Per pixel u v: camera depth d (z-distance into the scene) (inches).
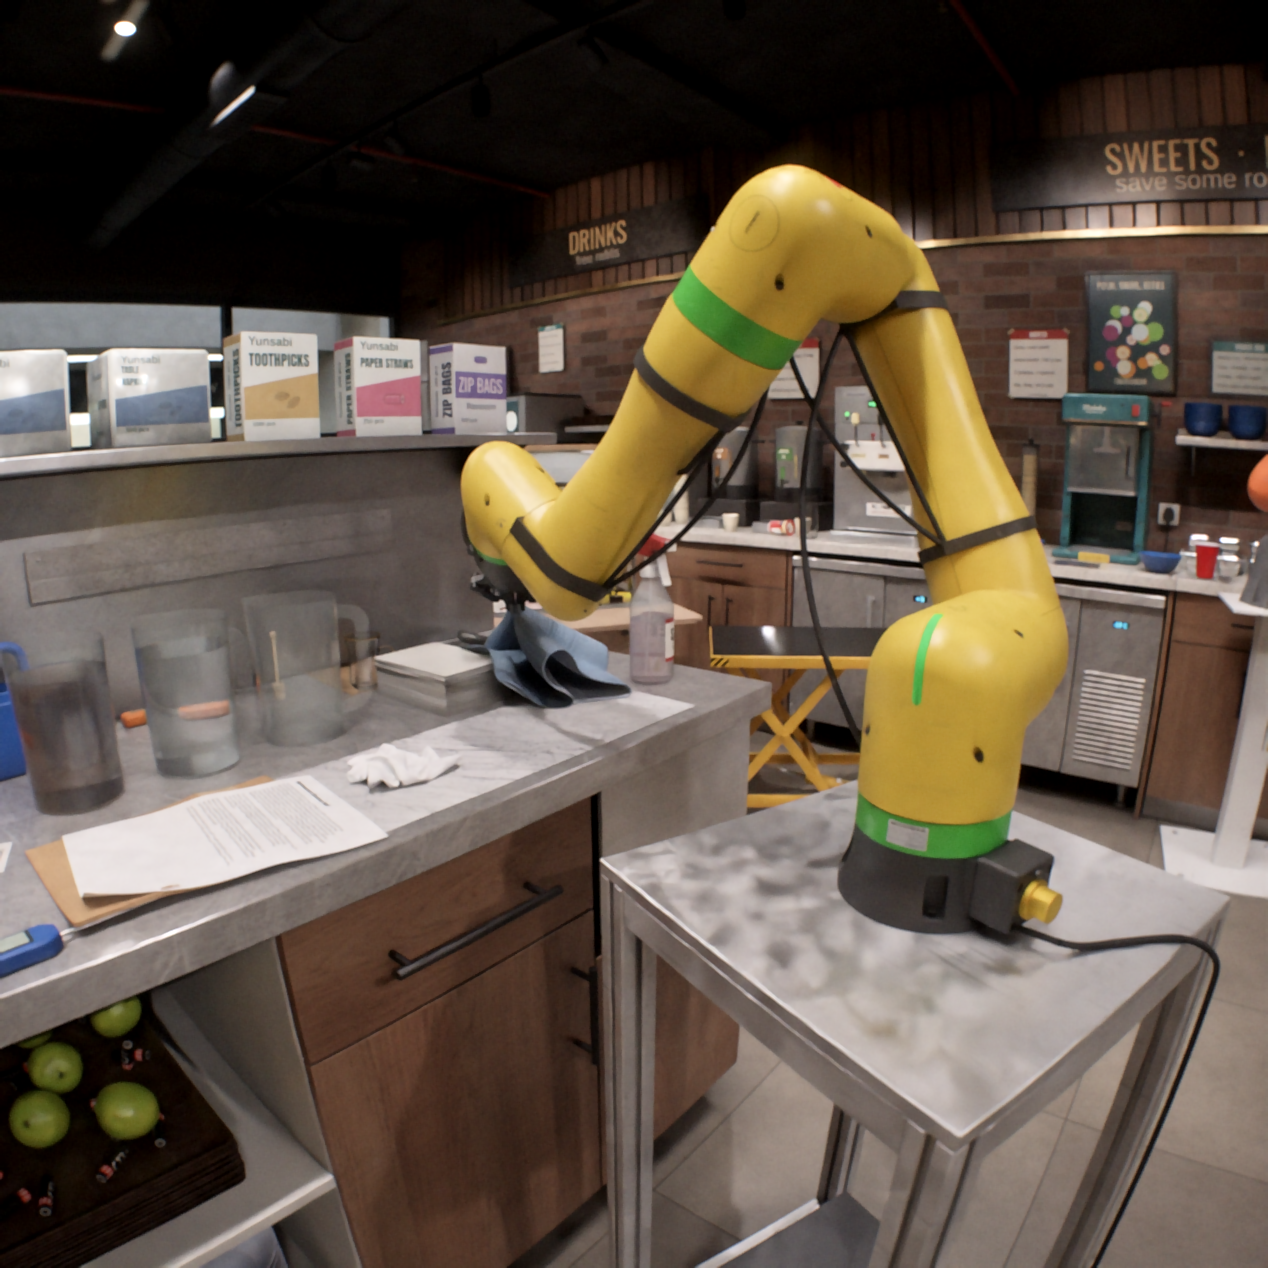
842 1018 20.24
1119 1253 40.20
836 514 137.61
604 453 31.29
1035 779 119.41
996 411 132.83
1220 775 93.96
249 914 25.73
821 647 28.72
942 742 22.87
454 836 32.62
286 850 28.71
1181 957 21.67
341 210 182.41
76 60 94.18
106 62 97.03
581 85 126.96
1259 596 79.04
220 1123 29.79
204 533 47.63
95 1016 34.10
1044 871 22.83
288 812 32.27
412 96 127.52
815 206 23.18
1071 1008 19.48
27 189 140.74
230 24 93.80
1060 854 28.09
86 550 41.99
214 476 47.71
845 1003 20.86
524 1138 40.12
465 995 35.35
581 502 32.25
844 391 131.95
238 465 48.84
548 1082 41.00
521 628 48.02
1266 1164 43.97
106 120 117.19
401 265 232.22
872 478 131.90
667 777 45.37
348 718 45.23
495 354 57.19
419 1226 34.73
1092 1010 19.26
